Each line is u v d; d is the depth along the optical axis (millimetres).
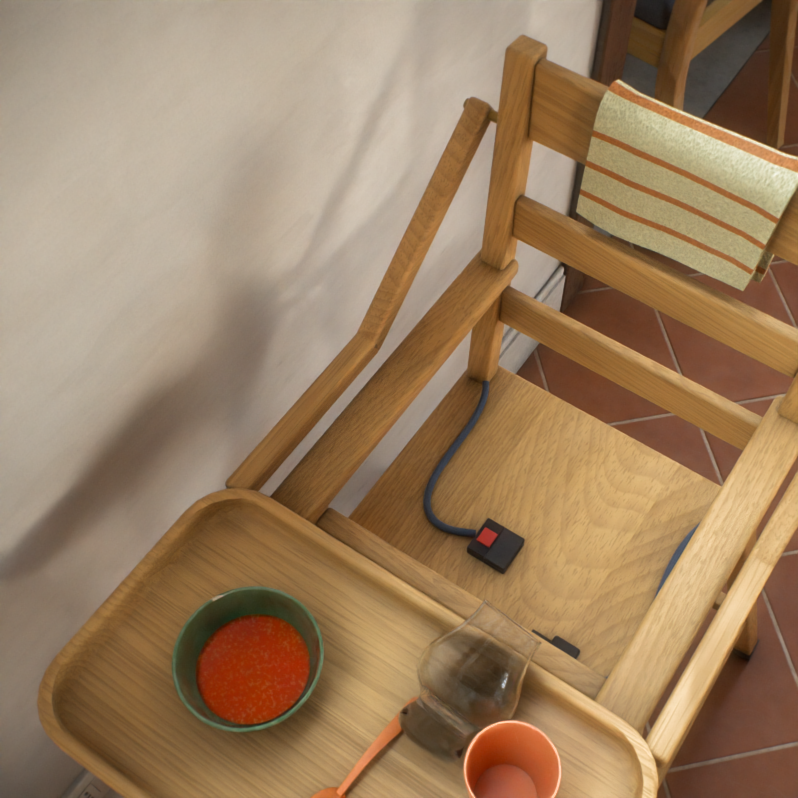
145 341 875
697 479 1139
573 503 1120
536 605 1060
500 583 1071
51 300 751
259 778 771
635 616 1056
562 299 1918
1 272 695
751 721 1574
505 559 1071
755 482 927
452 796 767
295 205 975
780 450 944
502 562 1069
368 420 952
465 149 929
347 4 887
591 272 987
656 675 835
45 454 834
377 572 835
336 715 796
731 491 922
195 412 1004
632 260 944
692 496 1128
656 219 886
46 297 745
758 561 856
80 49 659
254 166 887
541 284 1802
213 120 809
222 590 846
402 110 1064
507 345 1775
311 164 964
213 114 805
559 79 852
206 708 772
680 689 800
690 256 895
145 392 913
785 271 2027
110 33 674
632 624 1051
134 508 994
